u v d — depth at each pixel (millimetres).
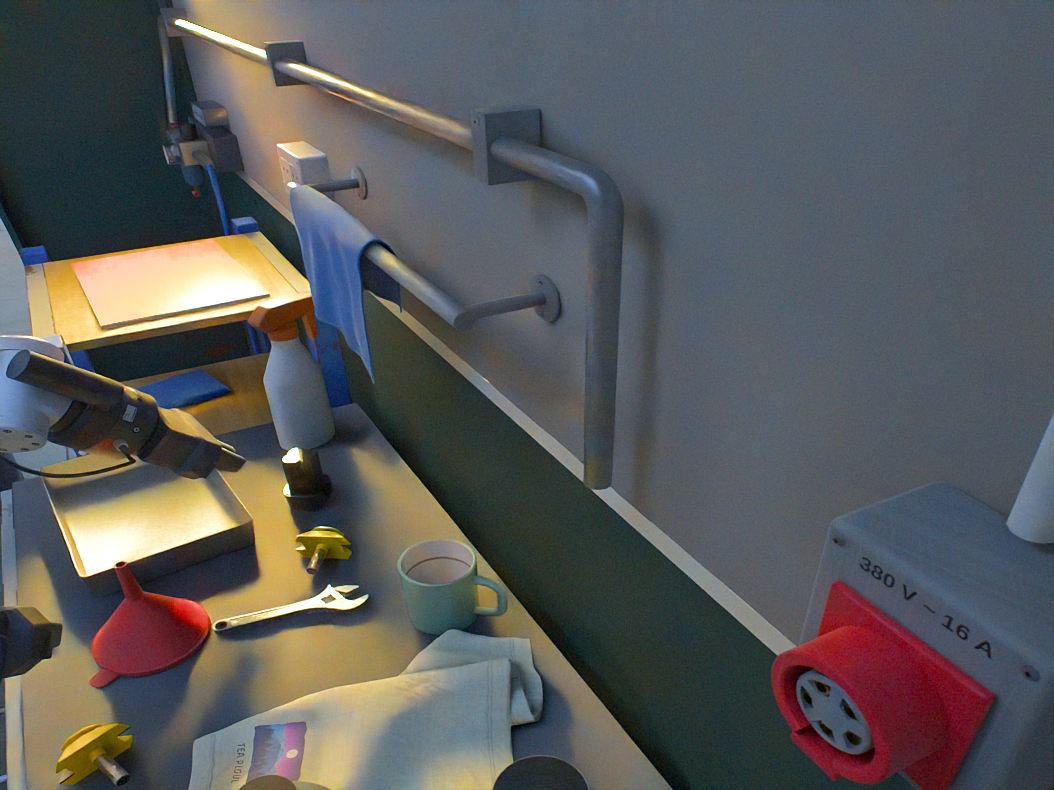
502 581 971
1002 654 315
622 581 758
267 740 764
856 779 353
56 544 1041
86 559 1013
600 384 596
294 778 732
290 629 904
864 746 346
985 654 322
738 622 607
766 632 578
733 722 661
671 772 798
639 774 739
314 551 1003
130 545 1035
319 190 1039
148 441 898
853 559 370
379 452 1215
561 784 697
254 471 1177
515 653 863
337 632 899
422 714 772
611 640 823
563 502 819
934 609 338
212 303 1288
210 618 921
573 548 834
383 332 1195
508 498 955
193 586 968
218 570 992
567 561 859
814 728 373
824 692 360
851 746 357
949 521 372
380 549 1020
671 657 720
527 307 702
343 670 851
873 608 364
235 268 1426
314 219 938
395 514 1082
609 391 601
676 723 753
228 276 1392
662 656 735
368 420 1297
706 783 738
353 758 735
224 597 950
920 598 342
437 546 910
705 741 714
